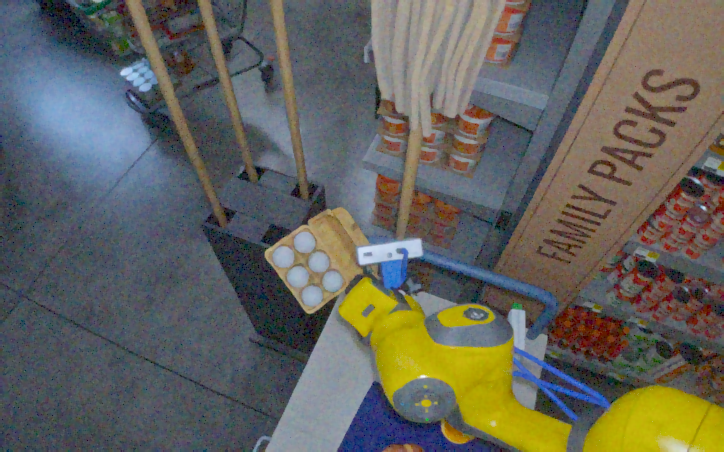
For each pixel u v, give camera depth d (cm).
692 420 34.9
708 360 160.8
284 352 181.5
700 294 129.8
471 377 49.9
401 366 49.3
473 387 51.0
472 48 51.8
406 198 86.1
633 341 162.1
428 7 47.0
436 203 136.6
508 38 85.1
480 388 52.9
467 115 104.3
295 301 136.1
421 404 48.5
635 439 36.8
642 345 164.6
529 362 97.6
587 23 71.8
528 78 89.5
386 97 63.1
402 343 52.0
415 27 51.0
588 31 72.8
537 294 88.0
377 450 86.5
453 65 54.1
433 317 54.6
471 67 56.4
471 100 94.4
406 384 47.8
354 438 87.7
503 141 128.7
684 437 34.3
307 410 90.9
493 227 124.8
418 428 89.0
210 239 121.8
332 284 83.8
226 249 123.3
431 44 51.0
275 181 124.8
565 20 103.6
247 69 263.5
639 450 36.3
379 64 58.6
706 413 35.9
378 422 89.5
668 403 37.2
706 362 161.6
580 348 165.9
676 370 153.6
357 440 87.5
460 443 84.0
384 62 58.7
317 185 124.3
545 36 98.9
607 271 143.4
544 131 93.1
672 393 38.4
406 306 58.1
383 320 57.8
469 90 60.4
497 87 89.4
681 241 109.4
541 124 92.0
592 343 169.7
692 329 136.4
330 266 86.4
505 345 51.5
